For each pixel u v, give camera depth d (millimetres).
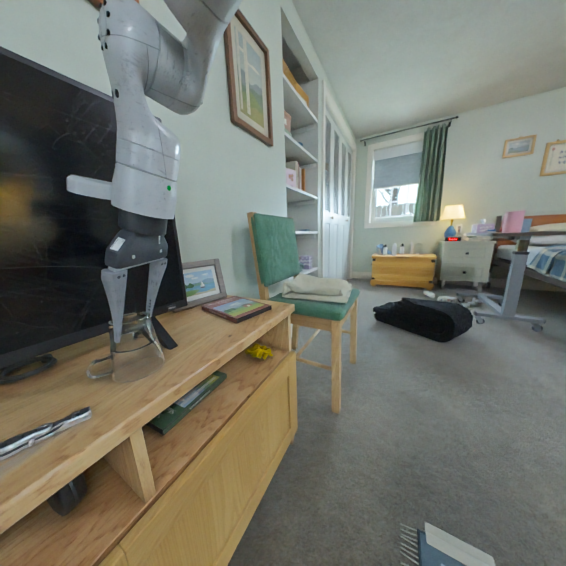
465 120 2624
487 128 2546
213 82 833
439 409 928
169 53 222
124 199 256
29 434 235
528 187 2483
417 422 869
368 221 3394
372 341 1530
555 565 490
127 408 282
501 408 921
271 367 620
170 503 320
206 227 855
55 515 300
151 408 290
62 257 337
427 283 2752
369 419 891
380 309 1845
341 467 712
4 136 281
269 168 1224
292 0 1303
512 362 1232
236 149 973
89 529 284
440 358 1297
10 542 274
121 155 245
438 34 1566
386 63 1817
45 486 203
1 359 294
